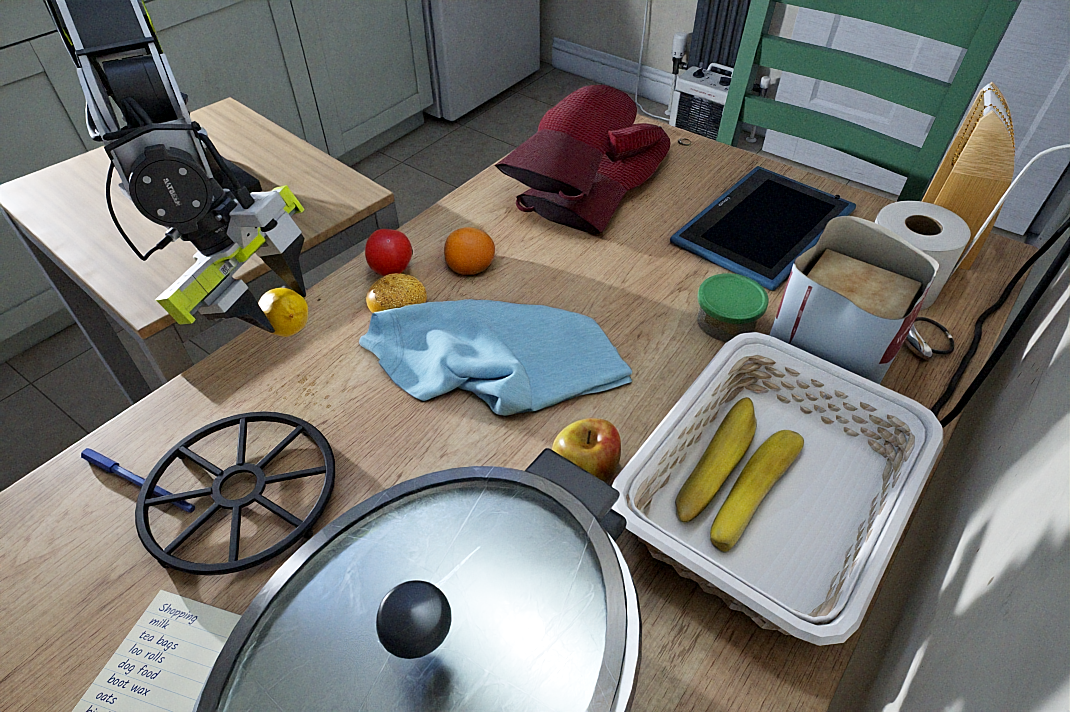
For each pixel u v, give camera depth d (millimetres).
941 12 1148
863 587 587
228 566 657
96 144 1766
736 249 984
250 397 820
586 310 918
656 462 687
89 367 1876
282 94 2123
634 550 685
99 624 641
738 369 781
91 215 1009
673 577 666
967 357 848
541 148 1036
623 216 1058
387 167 2533
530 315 888
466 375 804
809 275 799
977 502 638
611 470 714
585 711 413
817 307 744
